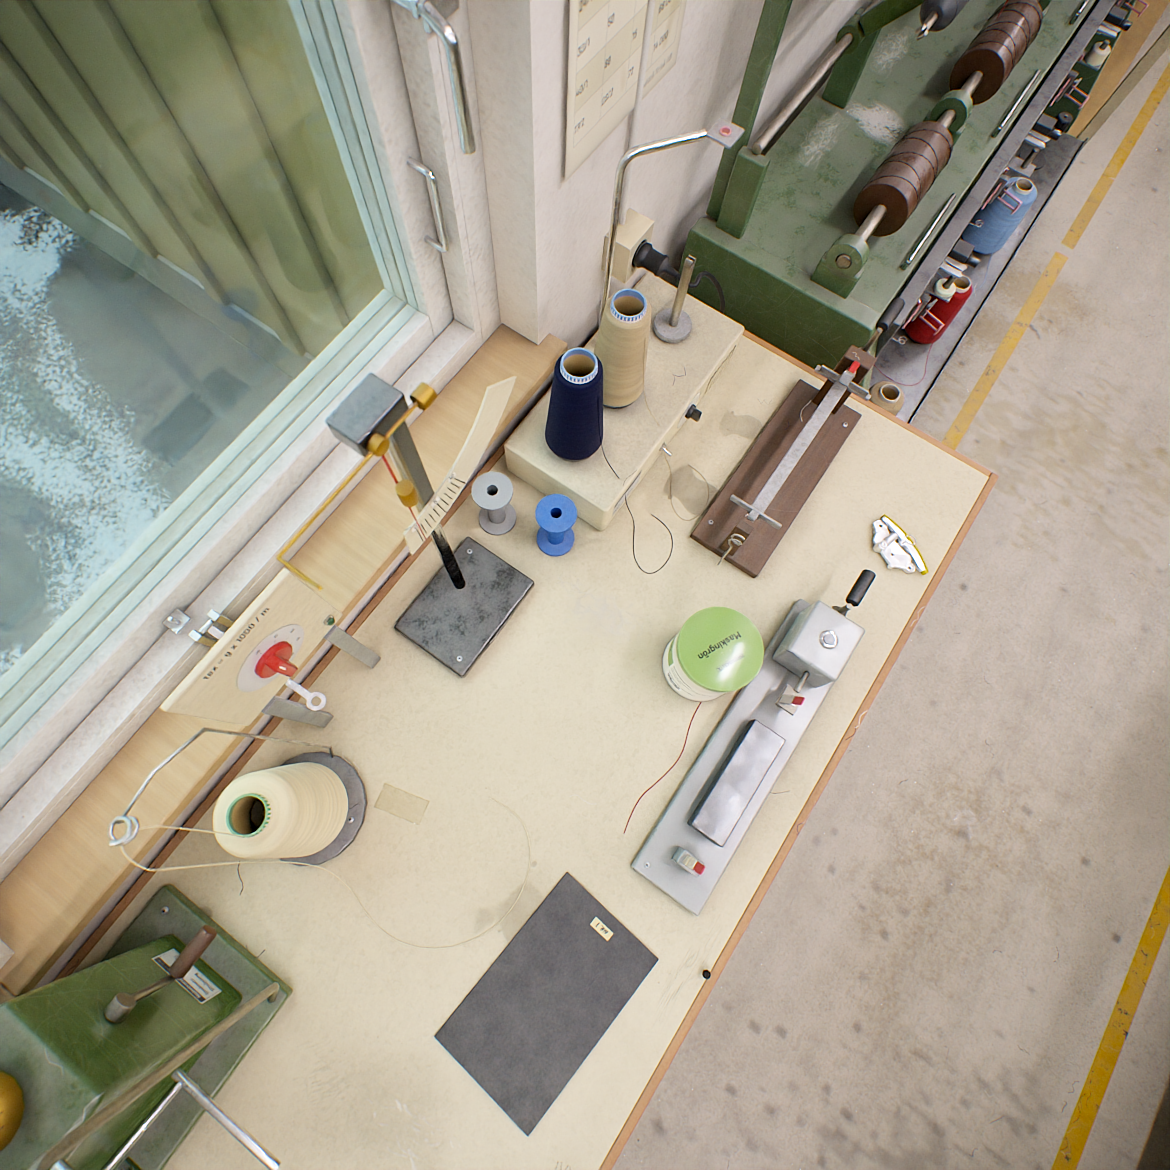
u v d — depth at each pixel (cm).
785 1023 158.4
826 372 94.3
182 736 77.0
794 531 99.4
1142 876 169.8
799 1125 152.2
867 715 180.9
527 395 92.6
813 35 118.0
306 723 82.6
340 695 90.8
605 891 84.0
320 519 84.6
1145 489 203.3
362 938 81.9
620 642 93.8
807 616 87.0
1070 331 220.5
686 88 86.3
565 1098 77.3
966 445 206.8
